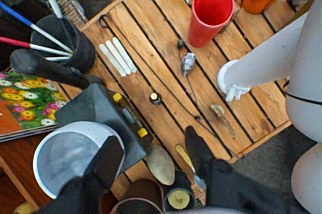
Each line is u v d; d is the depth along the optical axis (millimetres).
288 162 1119
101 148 76
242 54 314
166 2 314
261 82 222
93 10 1114
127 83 328
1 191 256
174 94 325
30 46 249
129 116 215
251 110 320
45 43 284
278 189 1131
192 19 237
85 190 55
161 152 265
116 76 328
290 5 305
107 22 322
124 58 323
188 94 324
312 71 94
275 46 163
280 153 1120
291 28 145
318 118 100
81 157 182
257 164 1129
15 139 222
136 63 325
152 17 318
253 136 322
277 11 306
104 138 132
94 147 194
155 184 326
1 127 200
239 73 244
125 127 197
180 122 328
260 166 1127
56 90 329
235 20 311
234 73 259
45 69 174
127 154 199
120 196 343
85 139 184
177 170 321
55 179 144
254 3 284
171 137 330
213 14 268
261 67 192
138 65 324
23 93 257
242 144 325
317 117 101
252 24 310
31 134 240
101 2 1109
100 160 67
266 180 1135
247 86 257
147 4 317
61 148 160
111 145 83
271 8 307
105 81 329
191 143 79
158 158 241
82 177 64
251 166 1131
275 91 316
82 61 281
